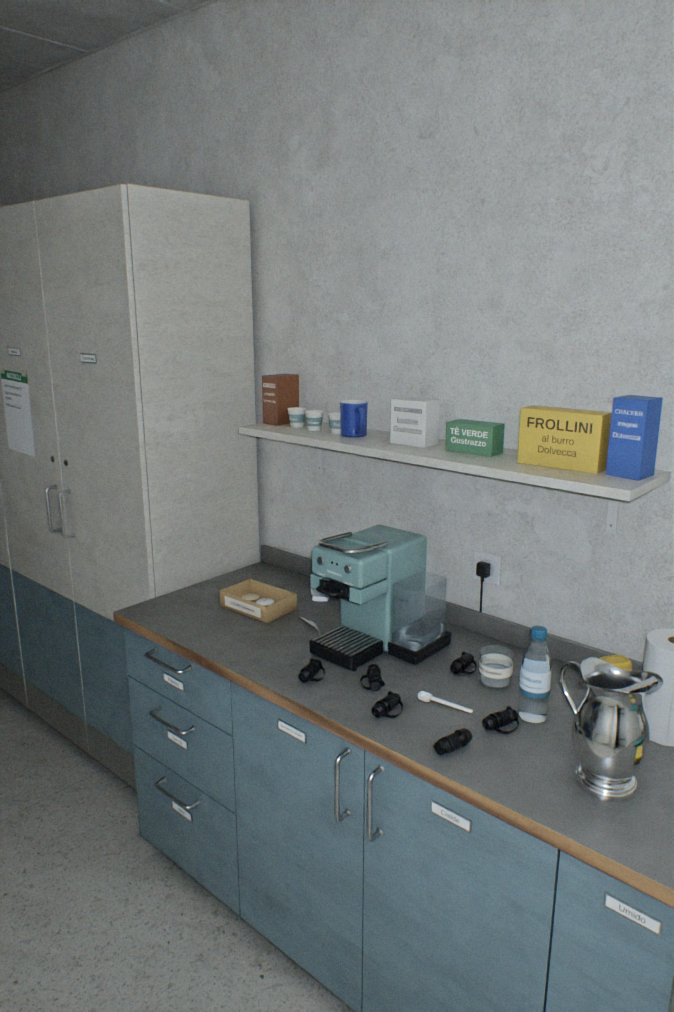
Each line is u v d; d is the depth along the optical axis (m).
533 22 1.641
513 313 1.808
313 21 2.042
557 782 1.384
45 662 2.908
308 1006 1.906
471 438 1.804
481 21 1.720
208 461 2.358
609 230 1.617
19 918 2.179
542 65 1.646
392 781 1.538
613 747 1.290
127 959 2.043
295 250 2.252
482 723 1.551
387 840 1.584
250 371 2.426
